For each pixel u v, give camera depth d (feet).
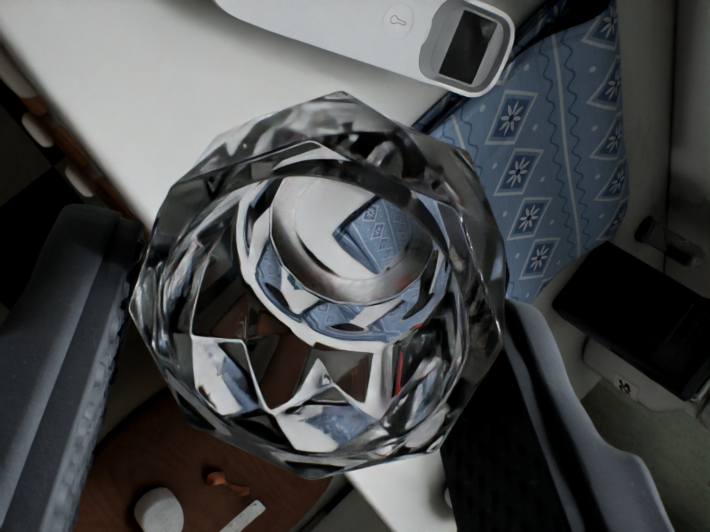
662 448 3.571
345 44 0.910
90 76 0.831
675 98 1.767
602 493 0.278
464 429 0.366
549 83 1.335
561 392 0.328
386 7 0.912
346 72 1.075
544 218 1.611
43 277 0.287
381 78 1.126
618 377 2.125
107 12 0.806
